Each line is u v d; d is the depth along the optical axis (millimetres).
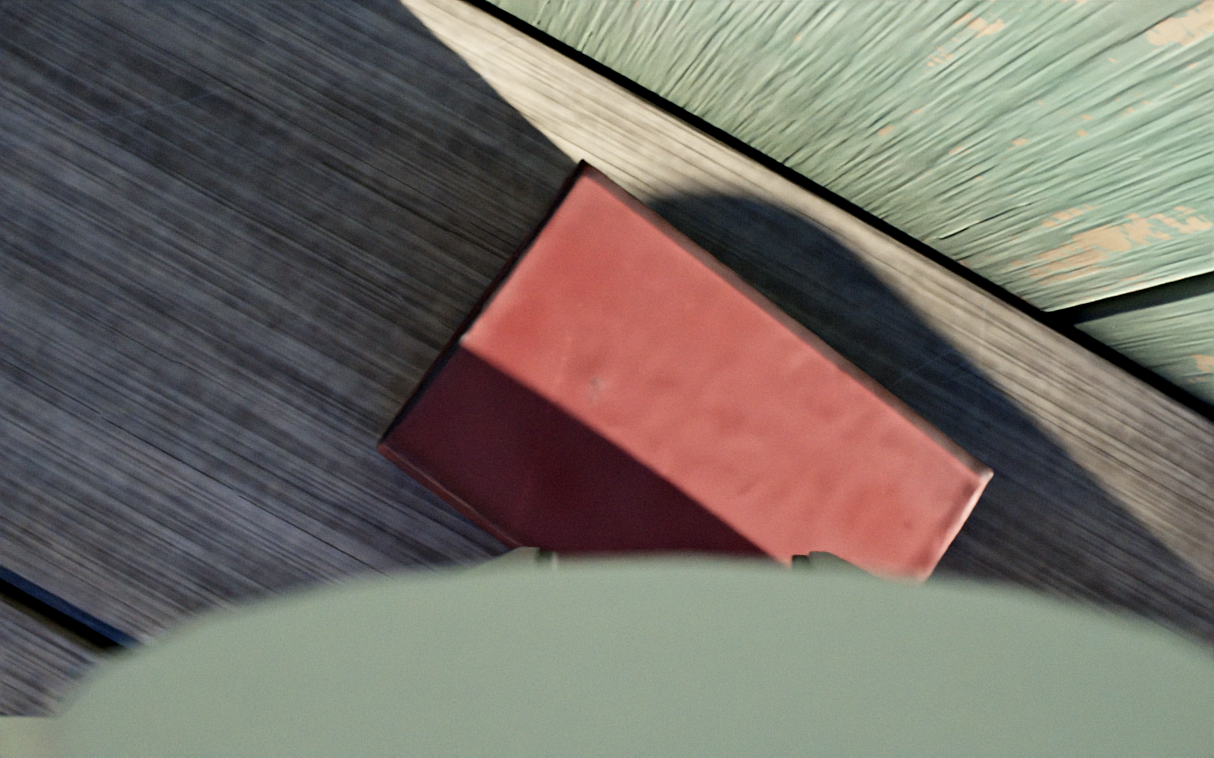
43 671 331
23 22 336
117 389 335
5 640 331
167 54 338
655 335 292
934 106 279
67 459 333
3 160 335
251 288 338
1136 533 351
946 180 311
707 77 325
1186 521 352
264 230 339
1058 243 311
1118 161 261
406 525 338
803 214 348
